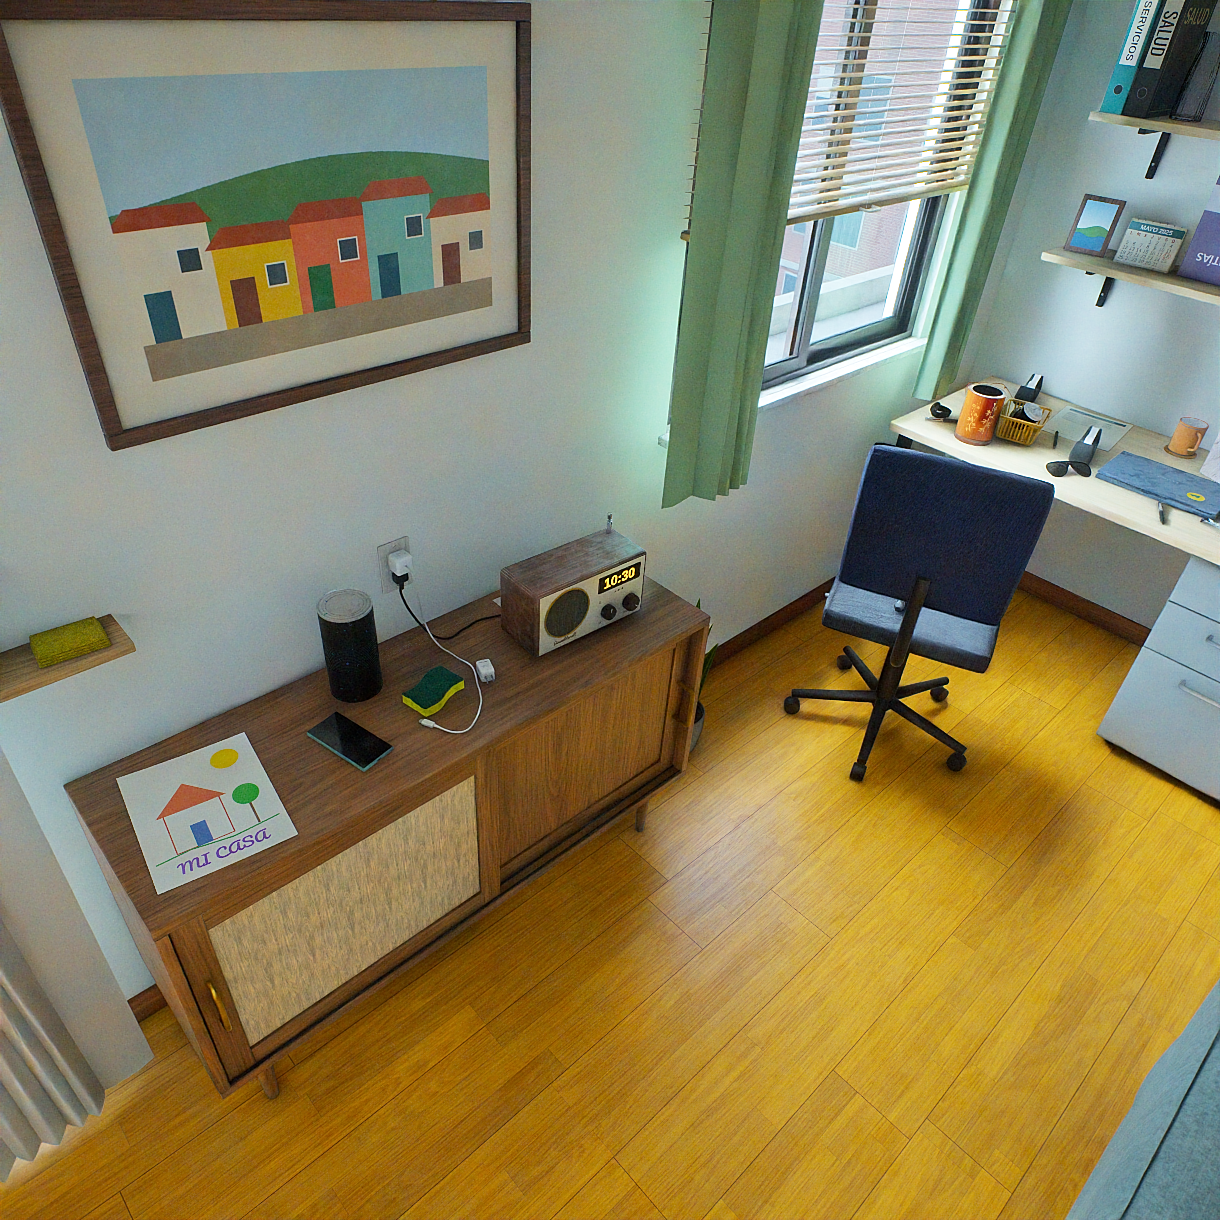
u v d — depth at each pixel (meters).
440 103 1.397
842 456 2.922
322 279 1.402
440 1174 1.717
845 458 2.944
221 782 1.530
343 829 1.482
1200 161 2.575
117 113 1.115
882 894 2.299
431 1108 1.812
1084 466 2.635
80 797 1.487
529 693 1.760
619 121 1.665
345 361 1.498
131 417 1.302
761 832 2.438
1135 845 2.481
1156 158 2.631
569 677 1.806
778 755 2.678
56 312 1.184
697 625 1.981
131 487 1.364
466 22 1.364
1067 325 3.006
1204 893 2.363
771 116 1.687
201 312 1.300
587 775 2.040
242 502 1.505
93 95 1.090
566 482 2.047
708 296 1.877
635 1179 1.730
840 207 2.171
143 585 1.454
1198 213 2.626
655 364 2.064
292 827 1.461
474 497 1.870
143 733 1.588
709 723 2.771
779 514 2.816
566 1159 1.751
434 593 1.924
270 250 1.325
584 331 1.860
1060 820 2.539
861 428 2.920
